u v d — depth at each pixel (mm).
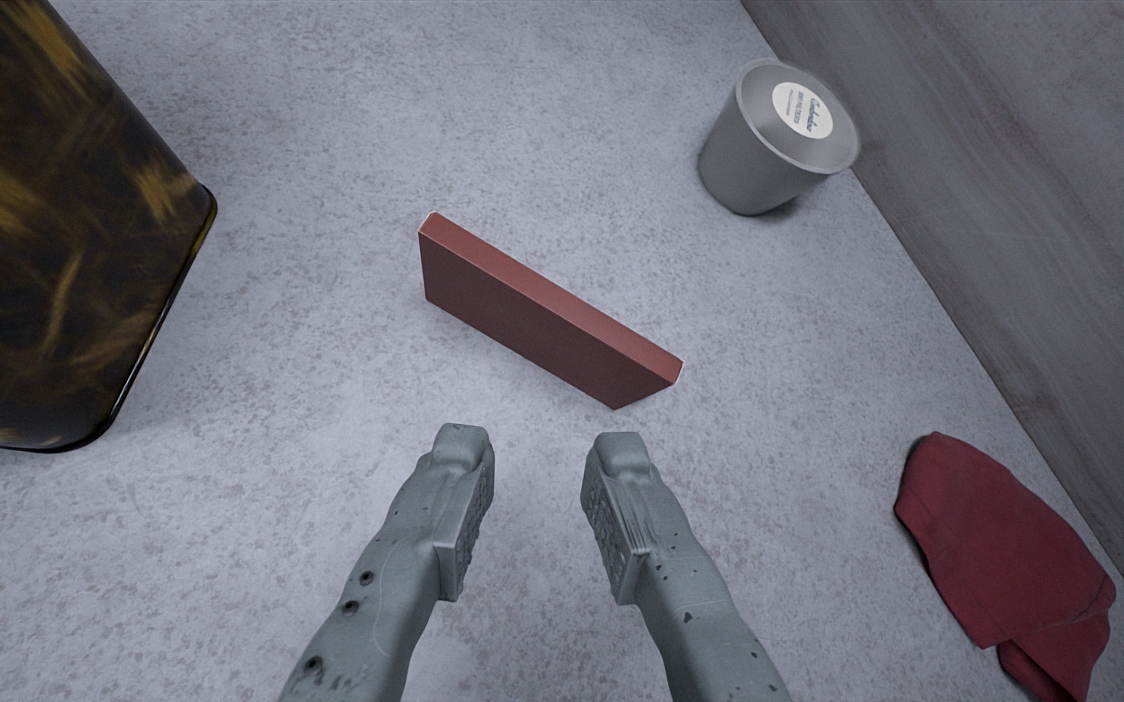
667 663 84
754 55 470
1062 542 312
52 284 172
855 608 285
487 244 209
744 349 333
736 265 360
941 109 369
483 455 116
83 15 281
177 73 285
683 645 77
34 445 189
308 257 267
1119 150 292
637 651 242
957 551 308
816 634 272
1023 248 350
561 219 328
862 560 299
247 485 220
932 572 302
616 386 247
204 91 285
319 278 264
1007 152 341
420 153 314
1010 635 290
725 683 70
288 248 266
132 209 202
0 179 147
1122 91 284
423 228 202
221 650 196
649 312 321
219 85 290
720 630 78
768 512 292
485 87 352
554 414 275
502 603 232
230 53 300
